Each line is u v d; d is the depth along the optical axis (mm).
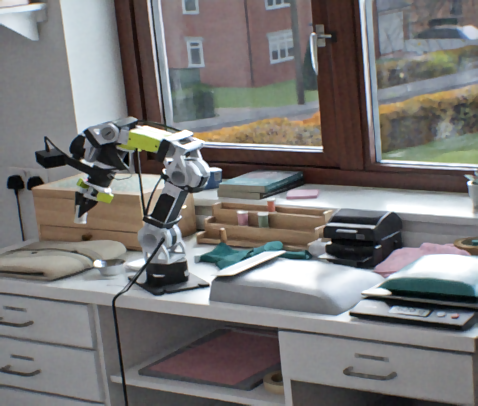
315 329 2725
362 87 3438
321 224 3268
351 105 3464
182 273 3022
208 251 3322
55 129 3753
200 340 3335
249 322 2813
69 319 3127
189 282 3019
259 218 3331
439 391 2631
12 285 3168
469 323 2578
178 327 3360
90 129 2979
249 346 3258
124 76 3840
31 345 3223
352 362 2724
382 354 2679
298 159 3616
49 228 3503
